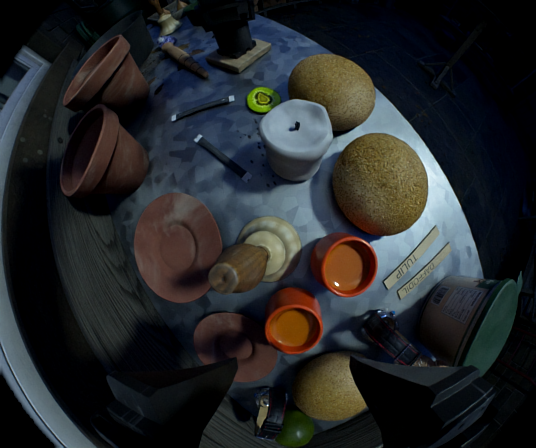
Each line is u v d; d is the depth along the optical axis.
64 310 0.100
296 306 0.159
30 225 0.087
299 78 0.175
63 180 0.138
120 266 0.219
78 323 0.109
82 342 0.100
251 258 0.082
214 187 0.234
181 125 0.245
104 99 0.169
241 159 0.233
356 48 1.086
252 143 0.233
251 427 0.186
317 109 0.152
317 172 0.224
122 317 0.170
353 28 1.099
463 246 0.198
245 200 0.230
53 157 0.140
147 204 0.243
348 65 0.157
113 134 0.144
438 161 0.995
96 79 0.123
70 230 0.151
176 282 0.219
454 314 0.132
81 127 0.145
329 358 0.187
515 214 0.841
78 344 0.093
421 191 0.149
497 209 0.898
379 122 0.219
